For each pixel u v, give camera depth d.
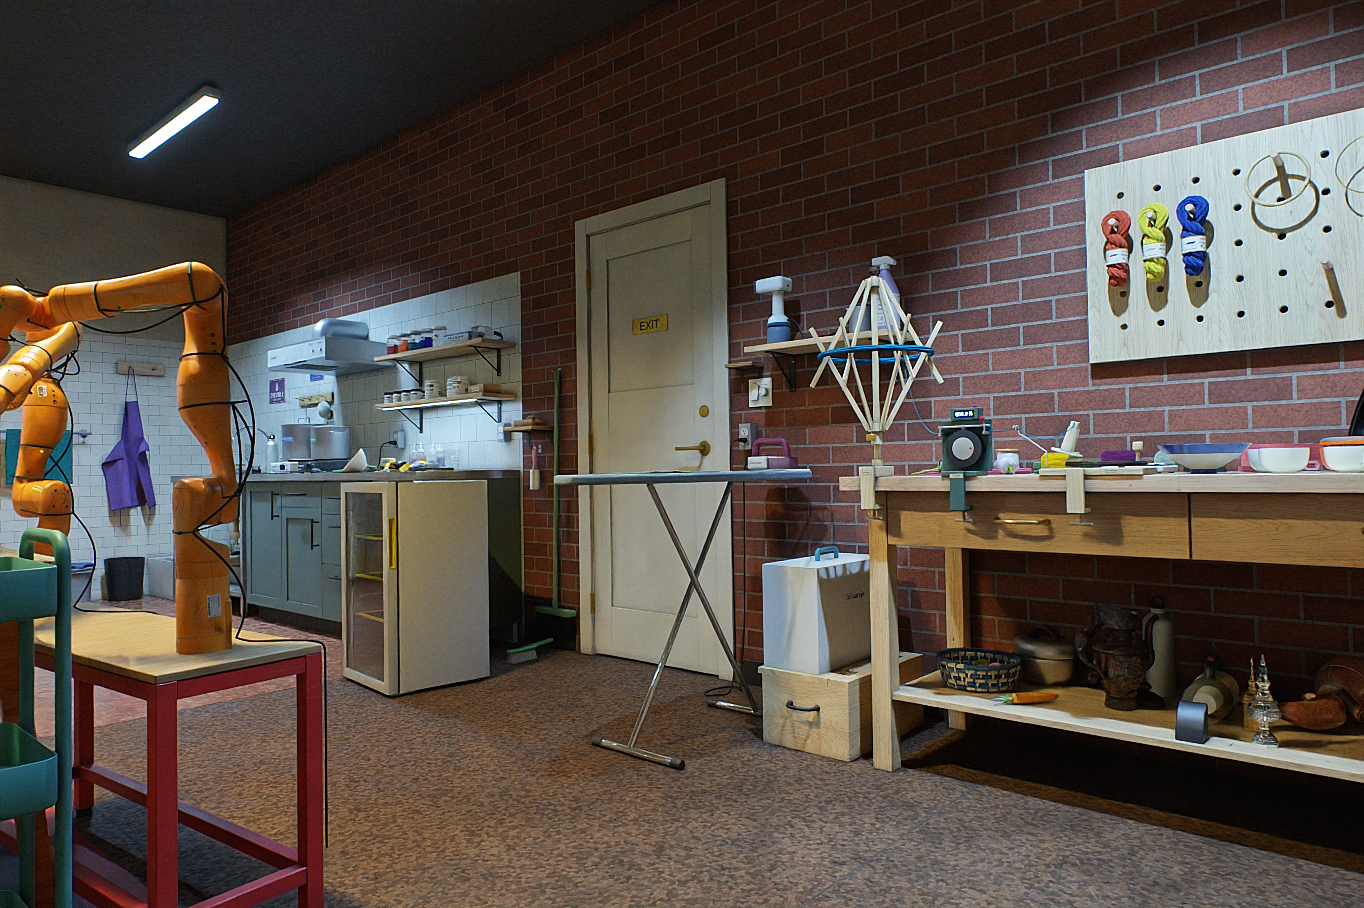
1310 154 2.345
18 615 1.277
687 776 2.539
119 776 2.216
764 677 2.847
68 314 1.659
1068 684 2.621
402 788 2.479
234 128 5.311
